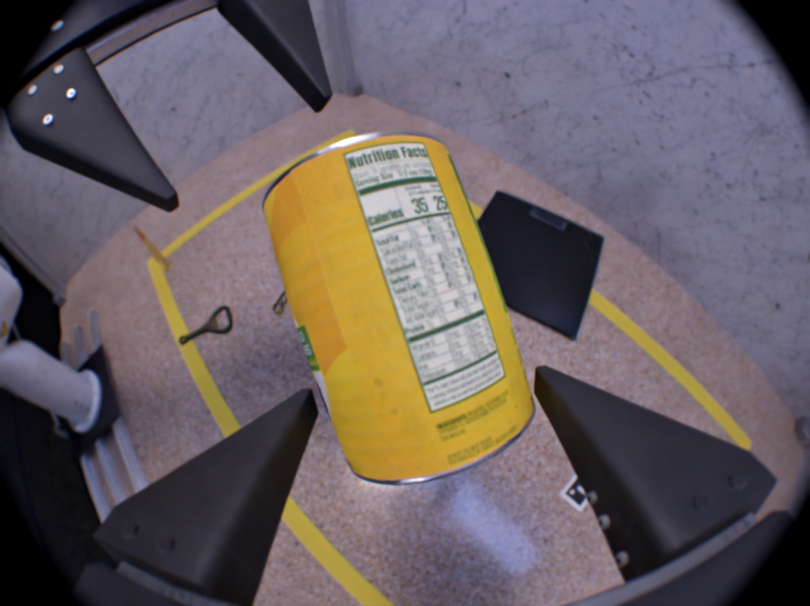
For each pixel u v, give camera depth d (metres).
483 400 0.091
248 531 0.055
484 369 0.093
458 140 0.744
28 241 0.440
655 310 0.489
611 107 0.423
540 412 0.423
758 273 0.339
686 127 0.333
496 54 0.516
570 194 0.622
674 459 0.050
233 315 0.524
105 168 0.065
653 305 0.494
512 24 0.439
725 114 0.261
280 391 0.455
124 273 0.597
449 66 0.620
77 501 0.894
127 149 0.068
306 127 0.820
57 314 0.556
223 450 0.077
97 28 0.051
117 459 0.385
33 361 0.274
